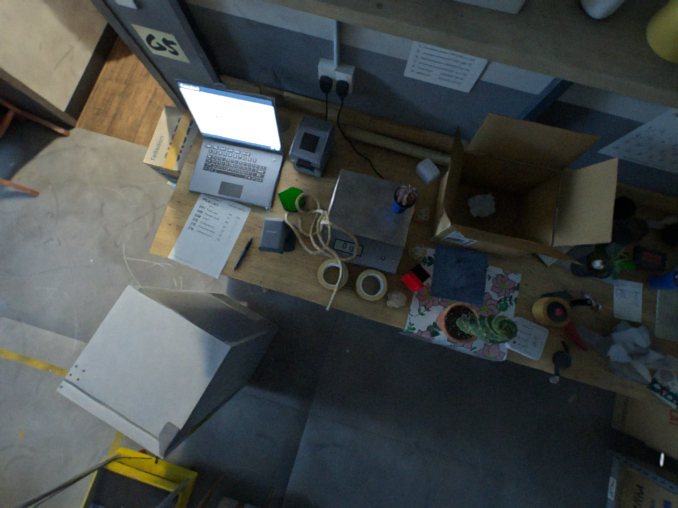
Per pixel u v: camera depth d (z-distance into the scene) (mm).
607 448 1724
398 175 1035
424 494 1689
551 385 1787
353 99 966
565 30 364
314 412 1754
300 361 1799
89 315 1833
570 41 361
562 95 734
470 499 1686
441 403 1766
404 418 1752
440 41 373
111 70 2102
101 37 2033
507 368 1801
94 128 2031
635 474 1577
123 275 1874
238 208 1010
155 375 967
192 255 985
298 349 1810
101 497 1404
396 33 379
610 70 355
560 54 358
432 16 366
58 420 1737
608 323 959
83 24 1906
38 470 1695
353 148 1044
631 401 1685
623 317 962
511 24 364
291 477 1698
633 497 1553
